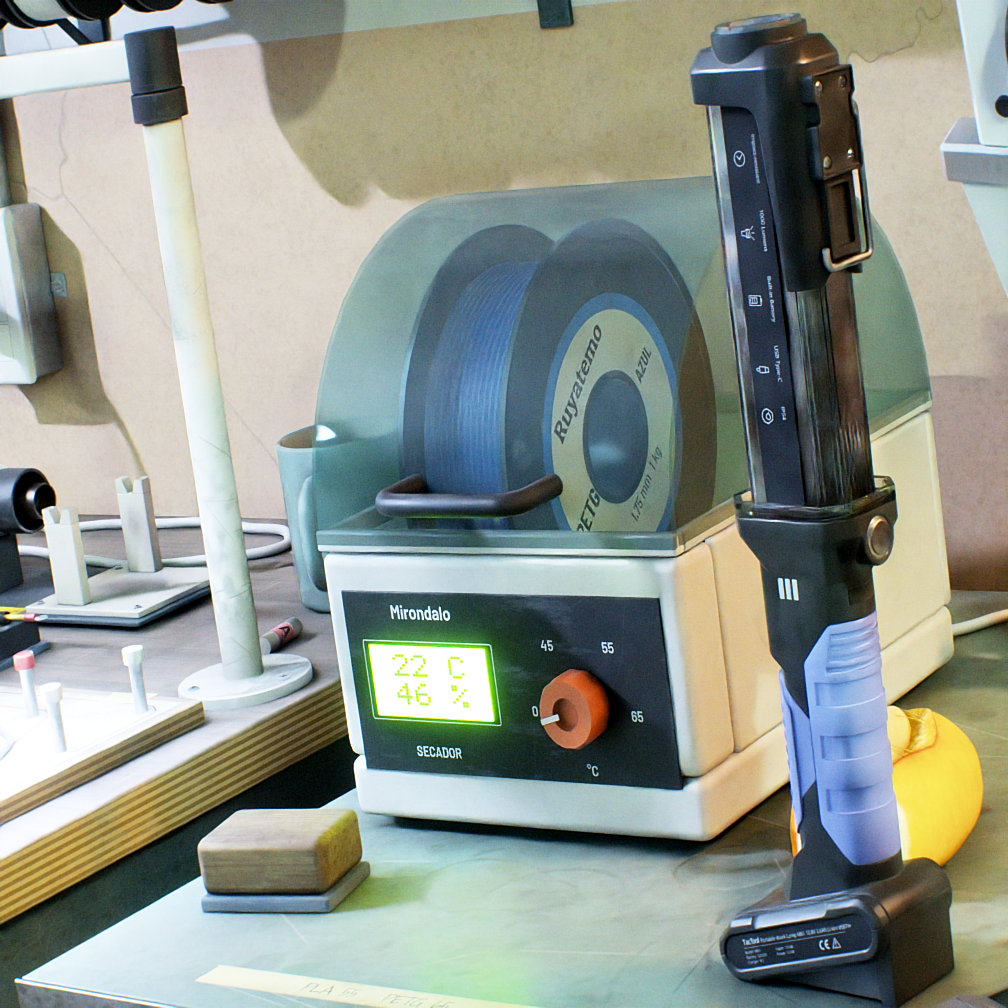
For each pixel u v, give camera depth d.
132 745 1.541
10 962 1.455
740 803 1.376
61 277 2.120
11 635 1.771
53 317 2.130
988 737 1.453
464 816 1.436
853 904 1.158
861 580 1.148
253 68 1.967
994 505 1.700
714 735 1.357
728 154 1.129
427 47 1.874
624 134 1.798
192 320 1.591
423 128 1.891
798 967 1.186
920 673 1.525
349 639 1.451
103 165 2.072
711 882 1.329
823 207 1.110
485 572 1.394
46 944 1.475
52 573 1.840
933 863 1.184
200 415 1.600
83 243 2.102
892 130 1.684
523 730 1.401
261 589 1.846
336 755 1.654
